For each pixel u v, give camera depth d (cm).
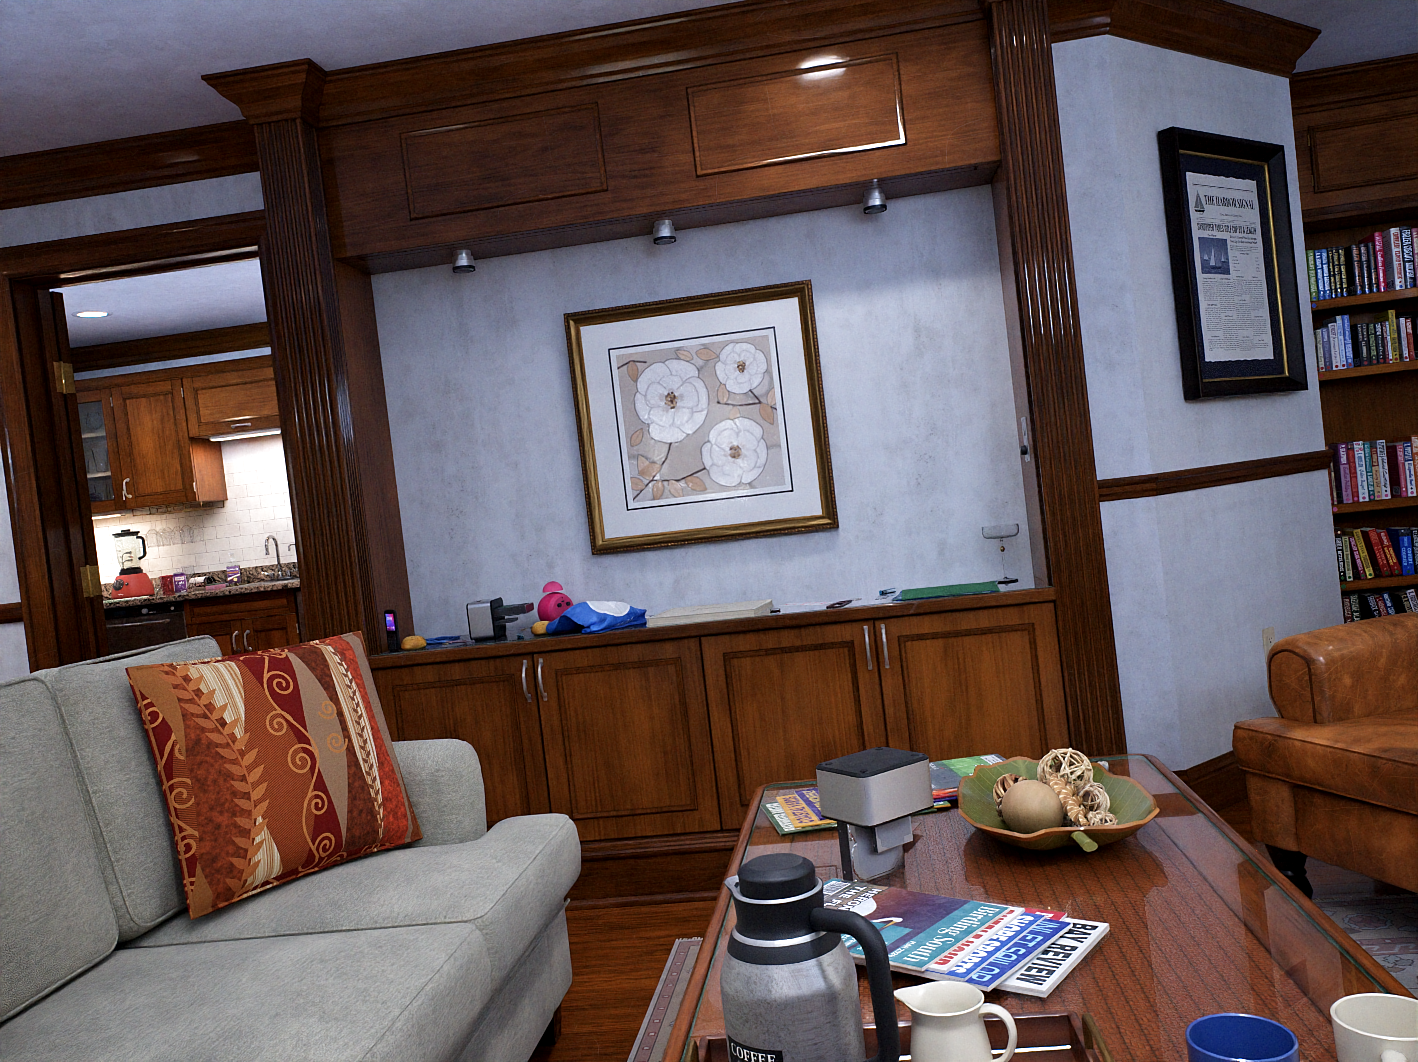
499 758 335.7
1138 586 346.5
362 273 366.4
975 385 350.3
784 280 356.4
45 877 177.2
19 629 392.4
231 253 383.4
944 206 349.7
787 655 324.2
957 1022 106.8
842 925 103.2
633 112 333.8
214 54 316.9
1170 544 348.7
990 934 140.7
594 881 330.1
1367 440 480.9
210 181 378.5
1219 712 359.6
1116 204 343.5
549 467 367.7
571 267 364.6
